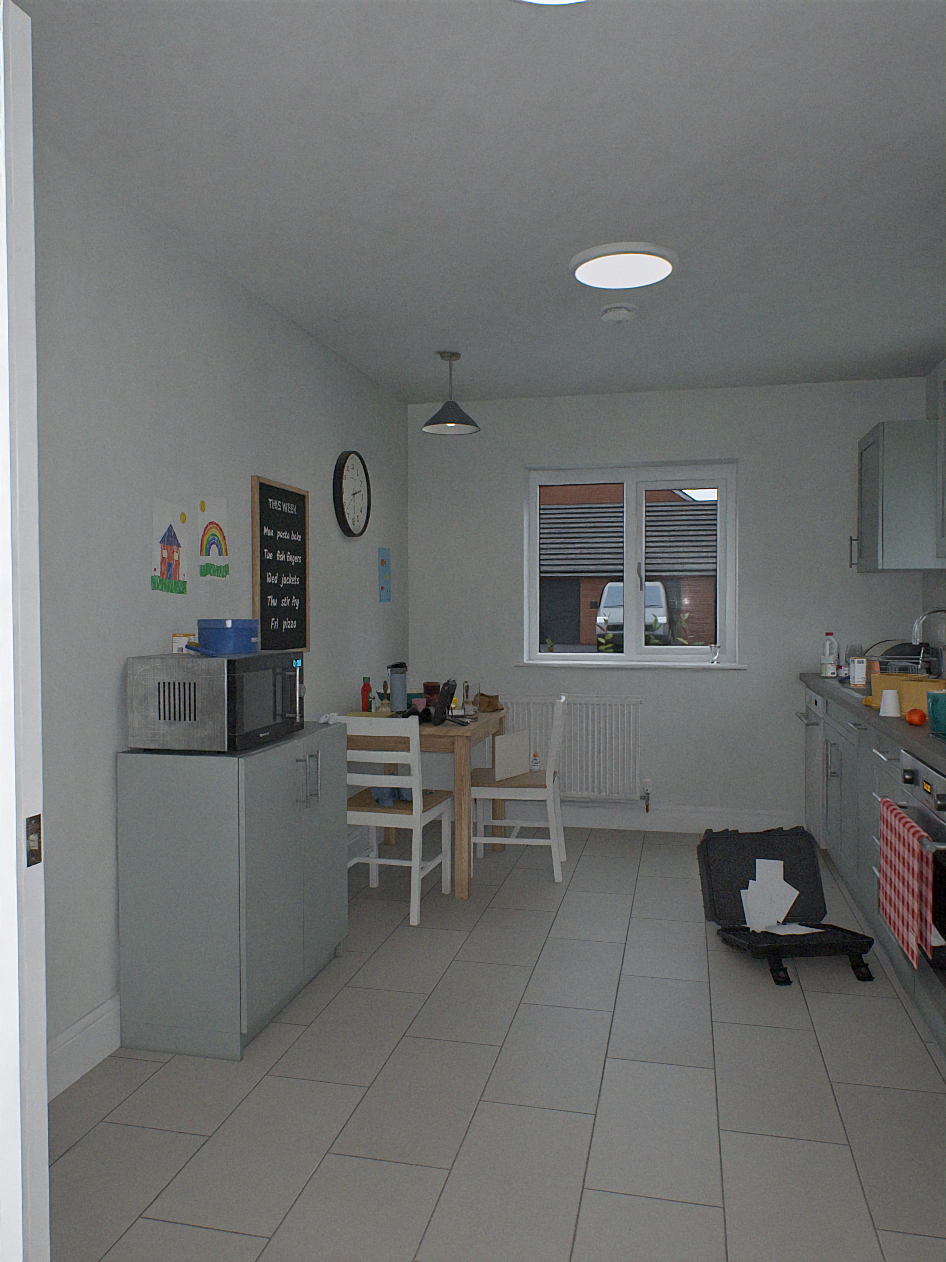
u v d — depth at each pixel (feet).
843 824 12.829
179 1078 8.212
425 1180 6.746
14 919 1.514
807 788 16.088
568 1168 6.885
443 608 17.960
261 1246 6.056
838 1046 8.773
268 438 12.008
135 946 8.719
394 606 17.241
